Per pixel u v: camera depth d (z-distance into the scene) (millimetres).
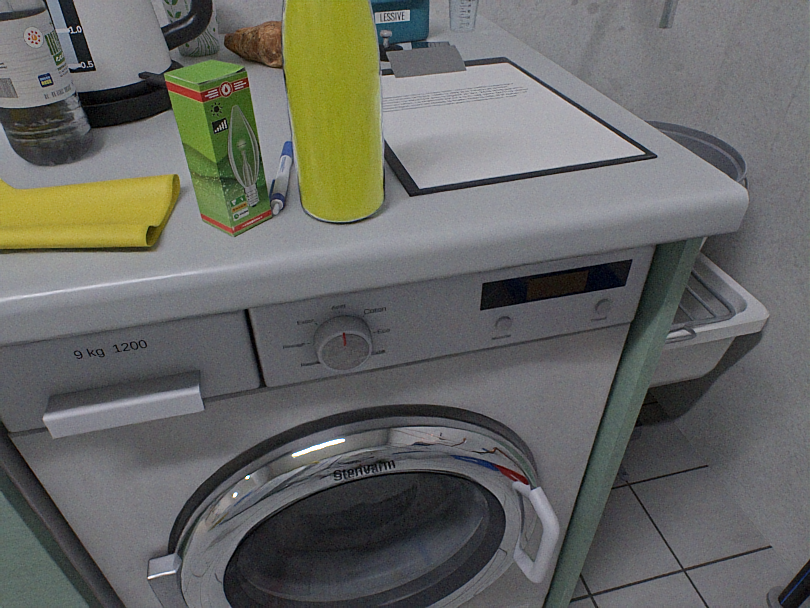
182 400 483
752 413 1166
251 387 528
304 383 548
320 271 408
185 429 546
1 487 504
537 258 449
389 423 583
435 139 542
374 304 504
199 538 590
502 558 765
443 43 771
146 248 408
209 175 395
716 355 1111
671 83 1101
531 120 576
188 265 392
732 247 1147
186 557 606
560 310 565
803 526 1087
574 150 519
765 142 1032
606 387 667
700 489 1277
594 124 566
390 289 498
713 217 468
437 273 434
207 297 398
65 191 450
